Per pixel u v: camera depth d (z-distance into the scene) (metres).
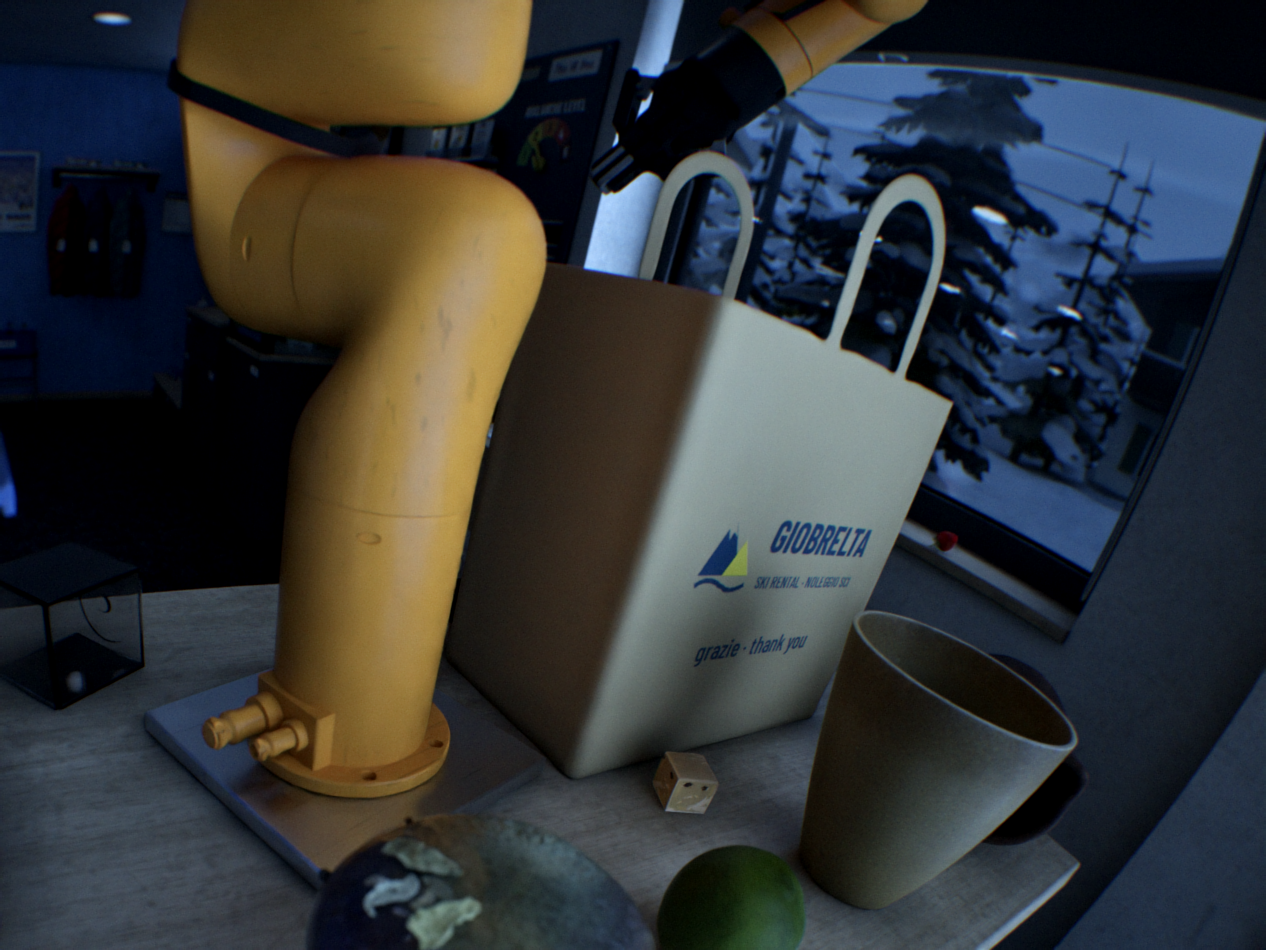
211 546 2.842
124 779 0.397
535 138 1.493
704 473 0.371
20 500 2.971
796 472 0.412
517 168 1.580
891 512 0.504
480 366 0.291
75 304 4.355
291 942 0.334
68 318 4.394
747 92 0.410
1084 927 0.707
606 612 0.422
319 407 0.301
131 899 0.332
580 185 1.411
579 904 0.230
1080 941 0.712
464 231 0.243
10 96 3.203
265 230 0.270
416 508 0.323
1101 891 0.815
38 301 4.210
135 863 0.351
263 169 0.271
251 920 0.339
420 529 0.332
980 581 0.899
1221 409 0.568
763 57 0.387
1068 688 0.827
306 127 0.242
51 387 4.644
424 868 0.230
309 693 0.383
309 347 2.548
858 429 0.419
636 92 0.454
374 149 0.263
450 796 0.421
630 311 0.352
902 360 0.399
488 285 0.261
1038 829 0.468
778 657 0.537
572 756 0.474
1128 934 0.658
